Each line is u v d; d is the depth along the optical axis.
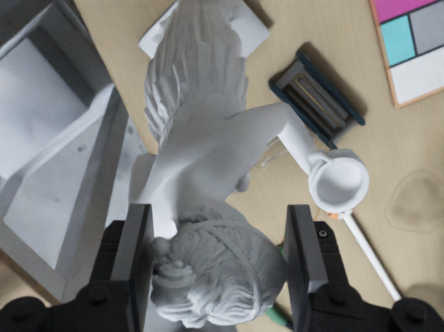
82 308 0.117
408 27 0.418
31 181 1.440
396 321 0.114
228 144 0.183
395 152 0.477
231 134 0.184
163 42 0.341
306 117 0.436
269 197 0.487
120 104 1.053
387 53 0.428
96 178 0.778
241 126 0.186
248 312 0.146
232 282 0.143
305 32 0.417
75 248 0.628
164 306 0.139
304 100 0.445
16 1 1.209
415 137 0.472
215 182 0.181
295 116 0.224
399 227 0.519
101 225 0.713
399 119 0.462
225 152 0.182
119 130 0.970
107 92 1.185
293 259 0.146
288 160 0.471
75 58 1.141
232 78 0.238
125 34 0.405
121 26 0.402
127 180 1.466
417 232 0.524
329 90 0.426
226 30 0.321
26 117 1.088
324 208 0.205
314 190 0.200
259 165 0.471
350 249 0.526
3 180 1.248
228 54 0.251
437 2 0.410
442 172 0.493
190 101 0.219
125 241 0.141
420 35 0.422
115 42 0.407
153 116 0.256
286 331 0.572
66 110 1.090
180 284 0.140
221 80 0.233
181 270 0.141
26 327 0.111
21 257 0.525
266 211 0.494
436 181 0.497
